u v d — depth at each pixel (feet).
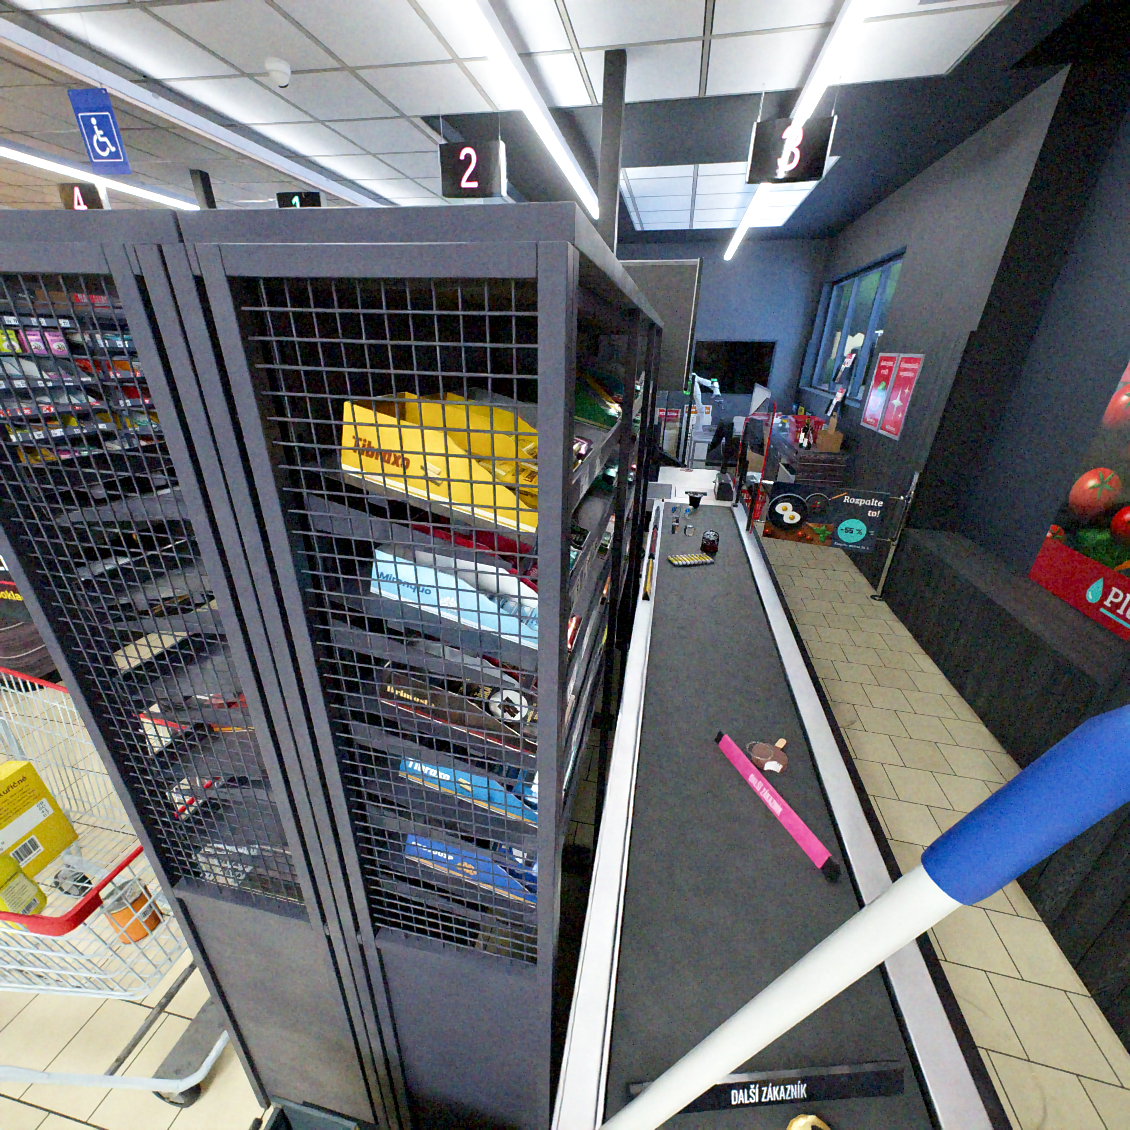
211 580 2.014
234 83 9.348
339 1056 3.656
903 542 12.288
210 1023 4.380
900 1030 2.664
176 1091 4.009
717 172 14.132
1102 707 5.320
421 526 2.390
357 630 2.006
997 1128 2.336
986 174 10.899
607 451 3.243
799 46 7.789
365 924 2.821
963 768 7.862
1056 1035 4.887
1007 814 0.798
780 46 7.789
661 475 13.671
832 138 8.875
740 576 7.743
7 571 4.438
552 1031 2.931
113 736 2.672
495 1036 3.071
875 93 9.766
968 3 6.880
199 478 1.842
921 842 6.672
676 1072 1.342
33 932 2.861
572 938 5.497
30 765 4.266
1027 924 5.785
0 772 4.167
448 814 2.550
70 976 3.278
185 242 1.573
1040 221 9.676
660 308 9.474
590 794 7.227
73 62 8.165
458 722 2.335
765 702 5.004
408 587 2.160
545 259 1.305
